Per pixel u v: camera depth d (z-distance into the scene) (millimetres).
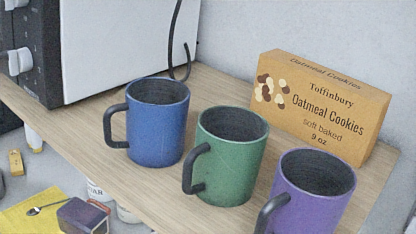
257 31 705
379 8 541
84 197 1018
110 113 439
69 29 514
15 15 526
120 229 935
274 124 609
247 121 452
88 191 1012
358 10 566
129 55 634
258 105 619
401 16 522
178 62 748
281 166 378
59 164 1128
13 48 567
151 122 441
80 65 558
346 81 530
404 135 583
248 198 440
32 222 900
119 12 576
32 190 1006
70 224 845
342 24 593
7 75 621
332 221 340
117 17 577
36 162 1118
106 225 891
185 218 410
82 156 483
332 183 389
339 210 335
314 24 626
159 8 643
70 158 490
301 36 650
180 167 489
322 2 601
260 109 619
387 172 528
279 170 349
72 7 502
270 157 532
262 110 616
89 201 948
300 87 554
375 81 588
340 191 377
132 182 451
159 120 440
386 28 546
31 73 544
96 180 461
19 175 1052
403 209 622
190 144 538
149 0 616
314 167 397
